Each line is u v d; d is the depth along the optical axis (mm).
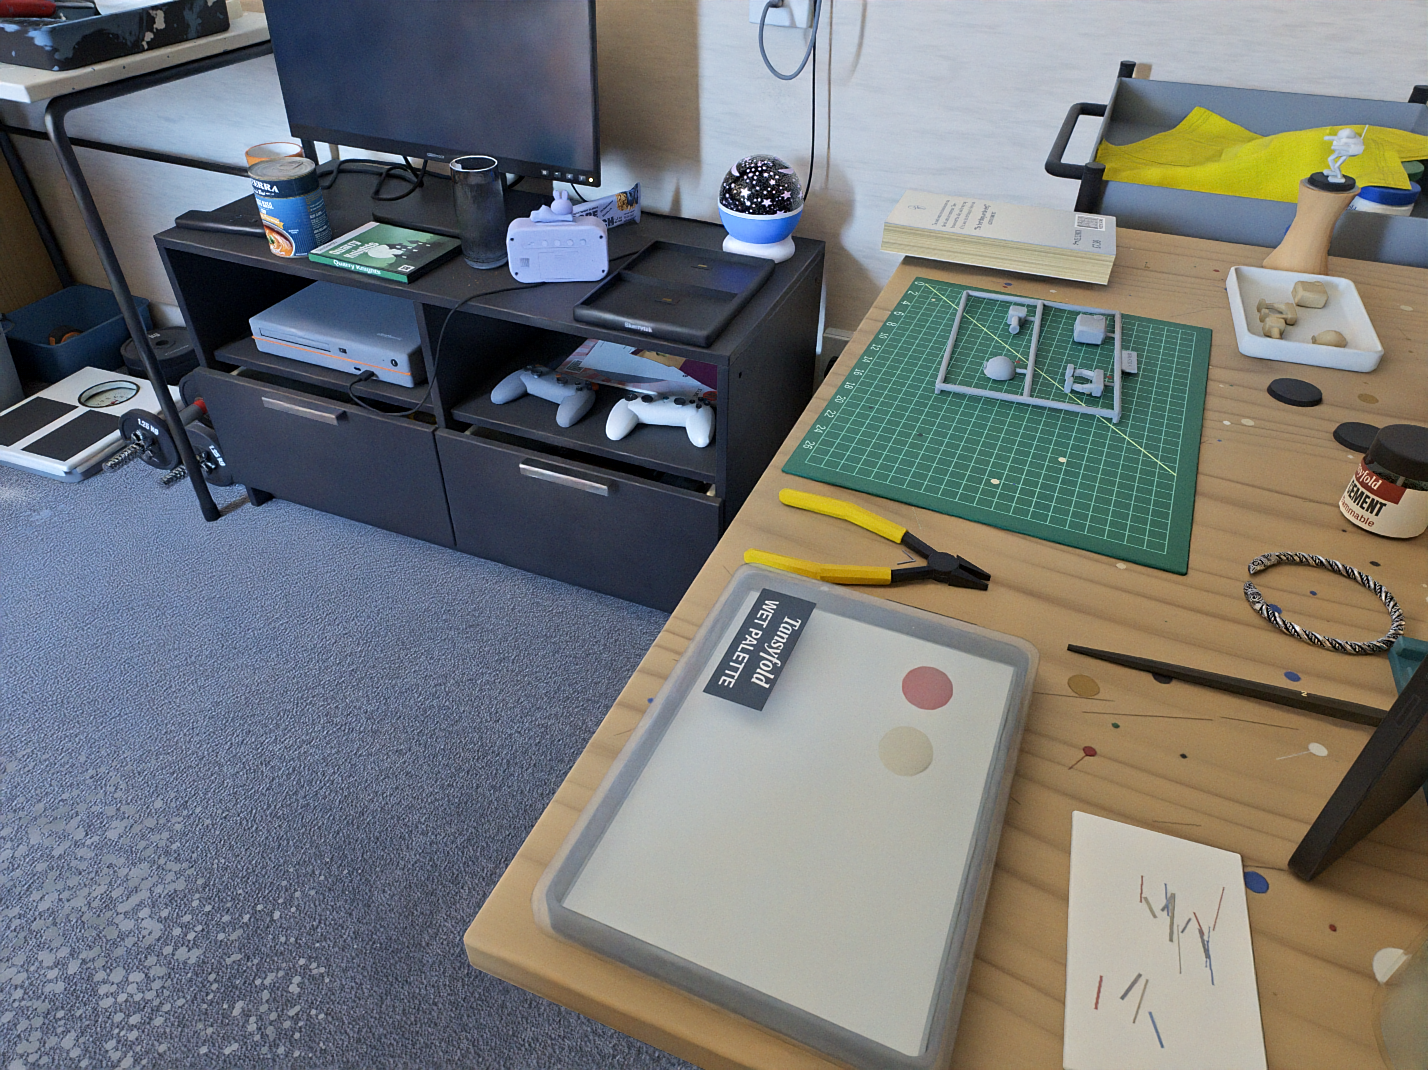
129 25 1364
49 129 1300
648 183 1558
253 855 1191
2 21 1313
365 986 1066
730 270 1346
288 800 1254
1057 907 346
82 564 1615
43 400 1922
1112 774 393
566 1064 1004
